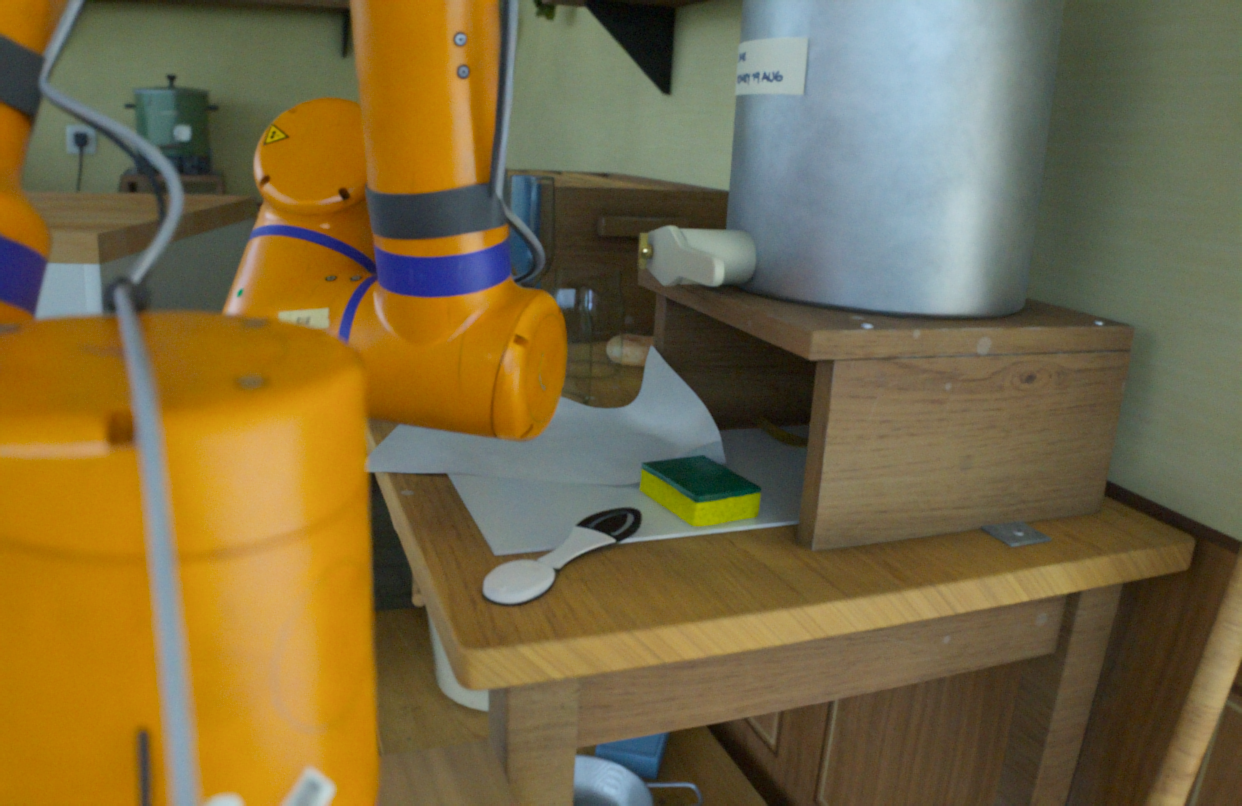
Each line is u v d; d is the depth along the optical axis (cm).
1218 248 70.4
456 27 52.5
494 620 55.1
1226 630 62.5
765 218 72.3
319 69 296.7
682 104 159.3
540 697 58.1
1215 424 71.4
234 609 25.8
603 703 61.6
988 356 67.8
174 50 280.1
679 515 70.5
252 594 26.2
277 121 67.8
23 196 39.3
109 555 23.6
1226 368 70.3
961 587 63.3
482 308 60.2
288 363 29.4
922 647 70.6
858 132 66.2
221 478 24.8
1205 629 72.7
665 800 130.7
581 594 58.9
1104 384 72.9
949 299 68.6
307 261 65.3
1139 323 77.8
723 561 64.6
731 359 92.4
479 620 55.0
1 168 38.6
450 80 53.5
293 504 26.8
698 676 63.7
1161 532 73.0
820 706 127.7
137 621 24.2
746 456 85.2
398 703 149.4
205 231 150.8
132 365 25.6
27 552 22.9
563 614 56.3
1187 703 64.6
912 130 65.3
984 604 64.6
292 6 278.4
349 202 66.2
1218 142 69.7
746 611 57.9
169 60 280.4
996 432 70.1
